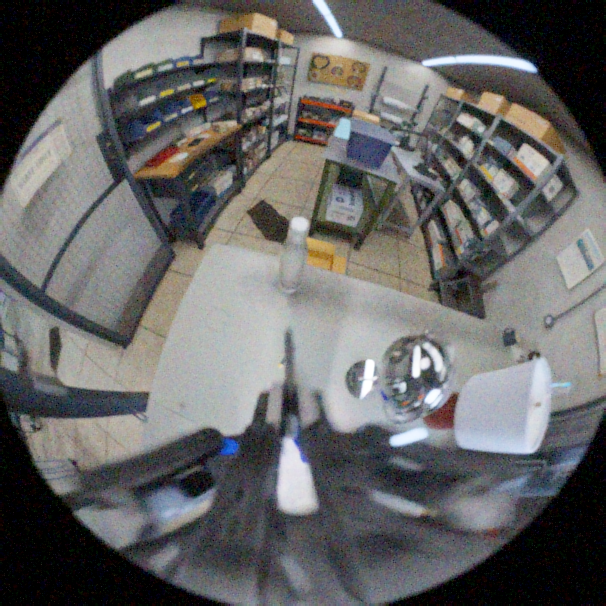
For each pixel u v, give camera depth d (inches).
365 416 18.39
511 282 44.20
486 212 46.94
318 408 3.02
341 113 102.25
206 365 18.36
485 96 24.95
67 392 4.70
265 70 61.08
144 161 36.32
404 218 94.17
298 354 20.54
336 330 22.34
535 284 32.46
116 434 31.49
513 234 43.30
